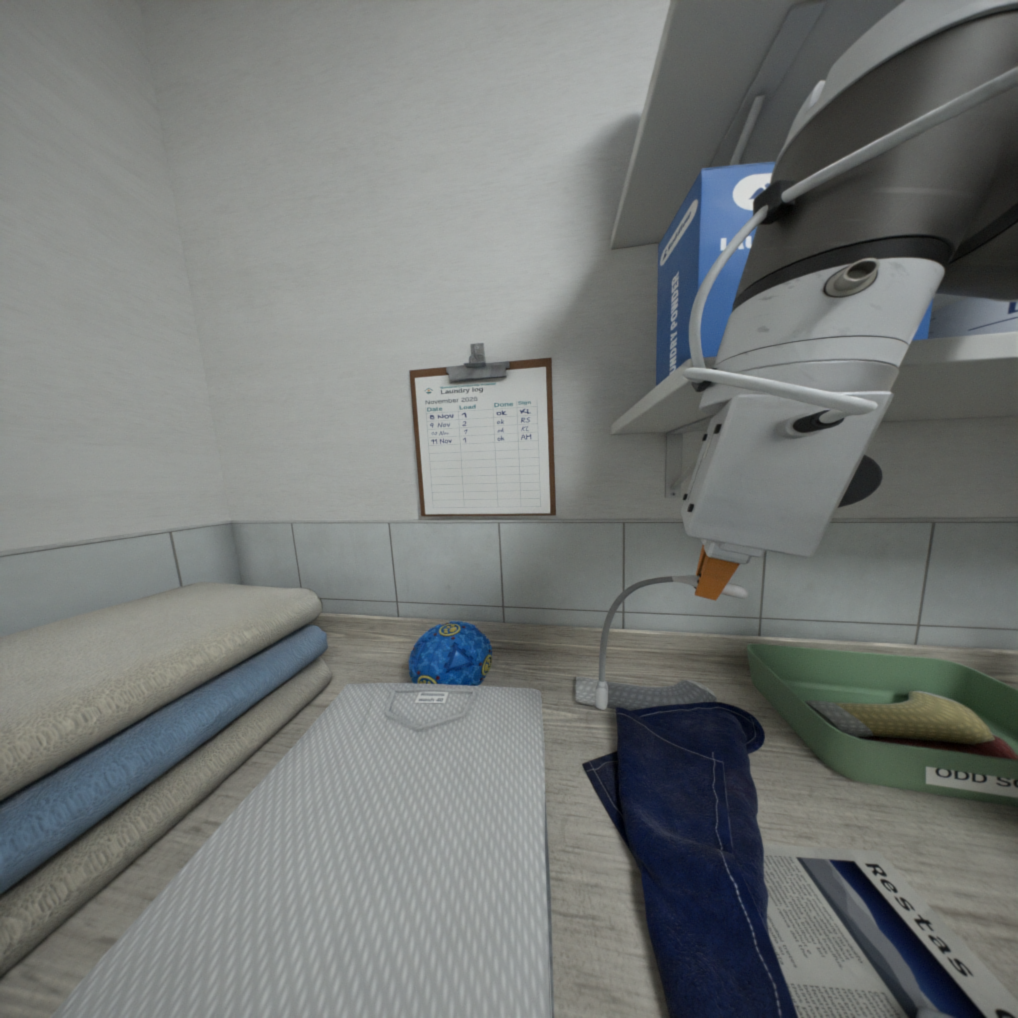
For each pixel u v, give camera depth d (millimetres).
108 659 235
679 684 377
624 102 362
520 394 421
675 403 238
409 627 500
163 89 449
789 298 107
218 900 162
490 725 272
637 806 235
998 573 368
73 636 272
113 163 405
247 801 213
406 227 422
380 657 466
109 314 398
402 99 400
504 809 203
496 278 413
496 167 394
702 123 248
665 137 258
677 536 421
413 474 473
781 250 109
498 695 309
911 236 90
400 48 392
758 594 415
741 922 170
